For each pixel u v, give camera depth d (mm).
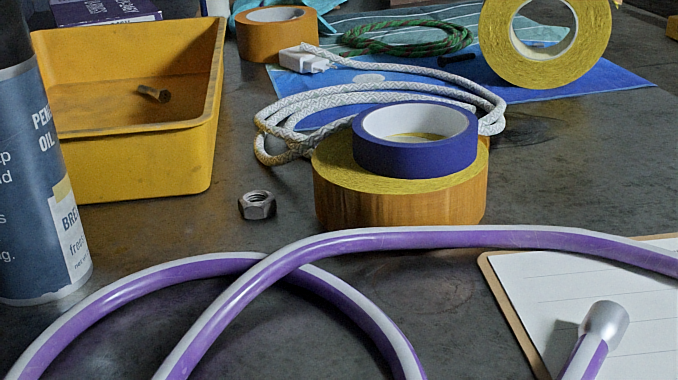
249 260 462
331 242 449
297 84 816
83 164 553
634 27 4056
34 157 418
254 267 431
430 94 762
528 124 676
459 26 977
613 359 376
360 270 471
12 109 399
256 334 417
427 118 555
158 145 551
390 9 1126
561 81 748
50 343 398
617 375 365
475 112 711
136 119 738
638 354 378
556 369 371
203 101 777
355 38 921
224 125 717
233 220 541
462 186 483
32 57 409
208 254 468
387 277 462
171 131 546
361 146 502
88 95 816
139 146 550
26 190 421
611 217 515
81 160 551
